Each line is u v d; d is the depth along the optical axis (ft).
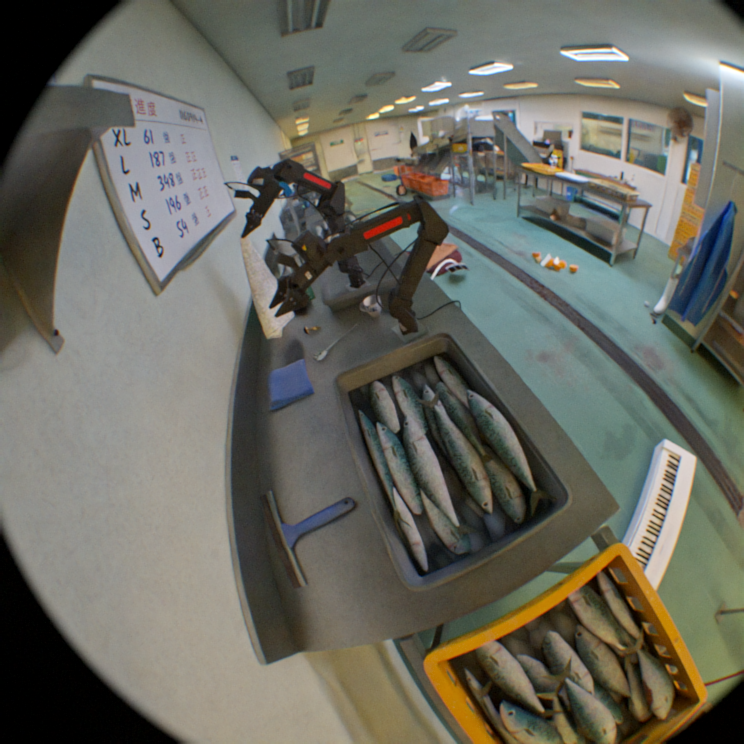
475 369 2.144
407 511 1.563
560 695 0.408
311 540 1.475
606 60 3.578
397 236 12.086
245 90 4.299
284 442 2.077
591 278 8.059
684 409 4.112
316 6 1.570
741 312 3.274
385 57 5.591
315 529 1.536
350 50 4.382
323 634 0.959
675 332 5.672
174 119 1.177
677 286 4.873
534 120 14.559
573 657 0.607
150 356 1.083
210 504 1.156
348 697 0.734
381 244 4.302
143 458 0.770
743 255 2.637
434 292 3.366
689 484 2.700
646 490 3.143
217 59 1.893
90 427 0.468
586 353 5.803
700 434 3.561
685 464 2.986
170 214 1.401
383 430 1.999
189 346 1.589
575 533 1.300
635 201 6.918
